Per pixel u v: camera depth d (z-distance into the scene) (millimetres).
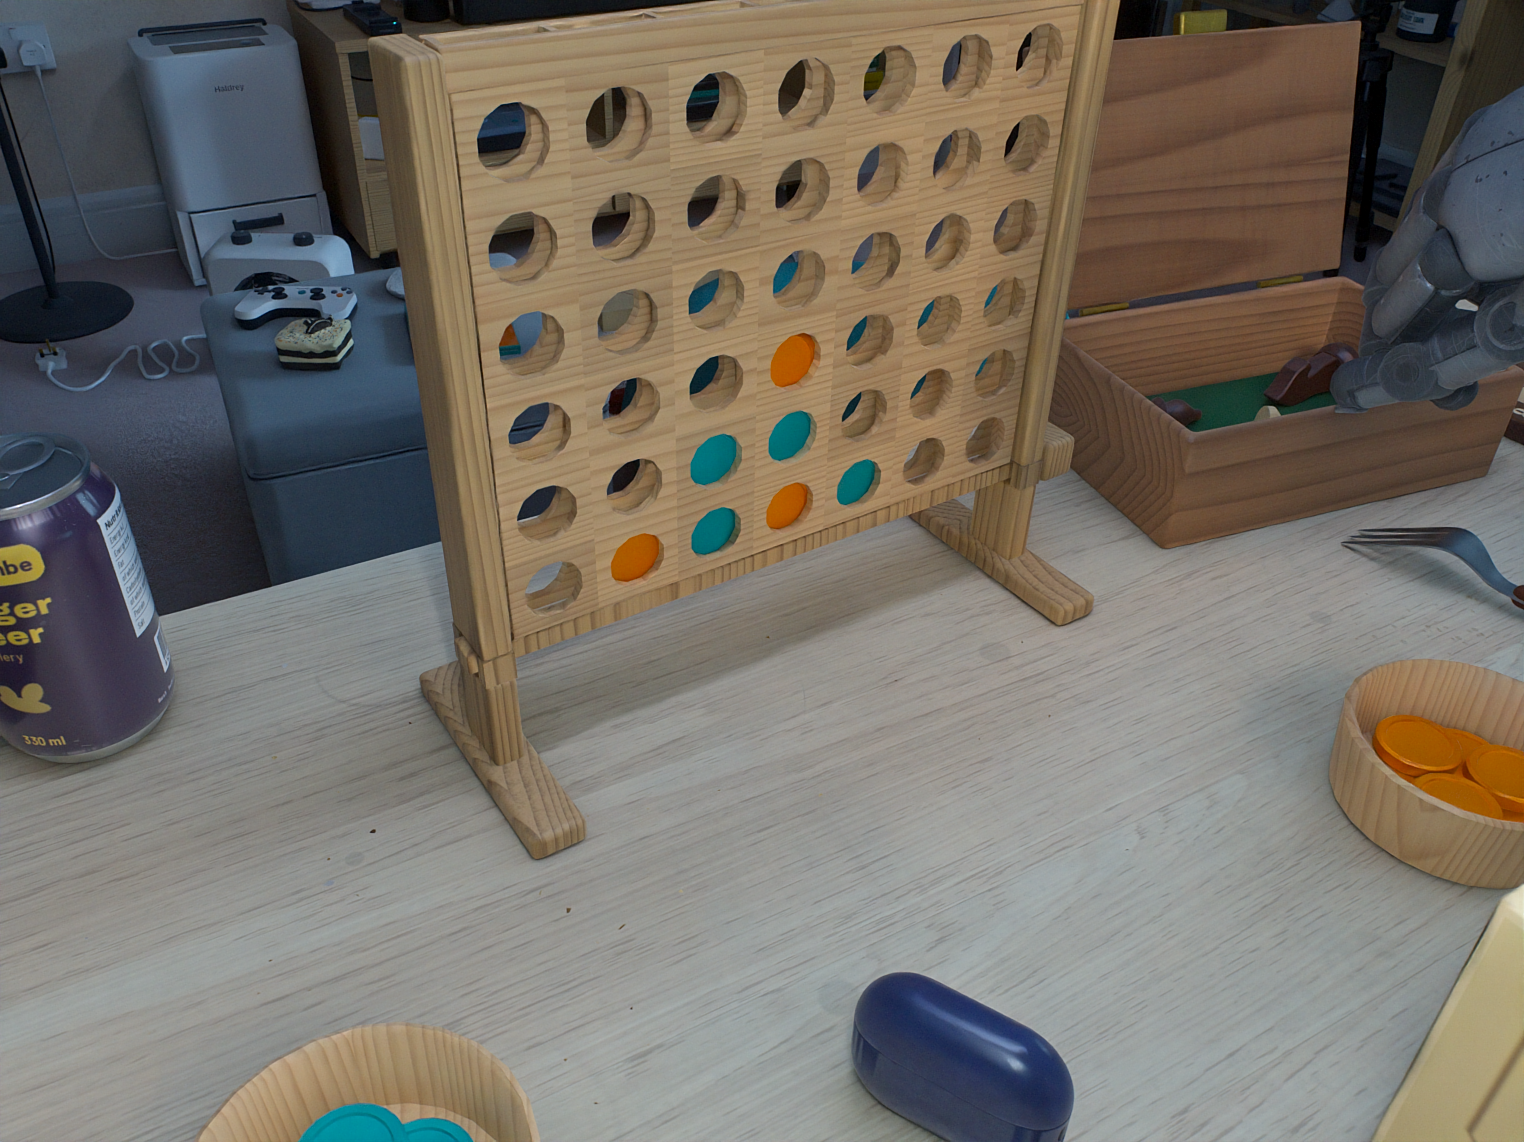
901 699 527
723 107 410
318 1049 351
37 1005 400
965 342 509
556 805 459
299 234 2255
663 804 476
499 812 471
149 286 2700
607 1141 367
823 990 410
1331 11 2949
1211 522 621
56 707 463
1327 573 607
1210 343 732
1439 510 655
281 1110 351
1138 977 417
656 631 561
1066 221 498
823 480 503
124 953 417
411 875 446
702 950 422
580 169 378
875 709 521
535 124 377
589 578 461
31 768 485
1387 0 2527
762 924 431
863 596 585
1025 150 492
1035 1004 407
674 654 548
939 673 541
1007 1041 339
